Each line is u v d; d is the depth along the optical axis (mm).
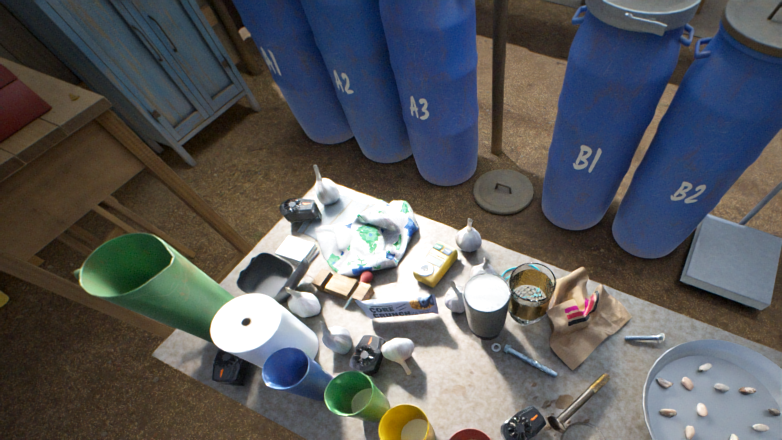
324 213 614
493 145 1815
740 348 480
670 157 1143
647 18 878
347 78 1429
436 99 1341
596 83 1040
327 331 459
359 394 445
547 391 483
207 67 1707
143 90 1532
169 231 1645
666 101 2048
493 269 522
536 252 1597
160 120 1617
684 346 482
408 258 576
